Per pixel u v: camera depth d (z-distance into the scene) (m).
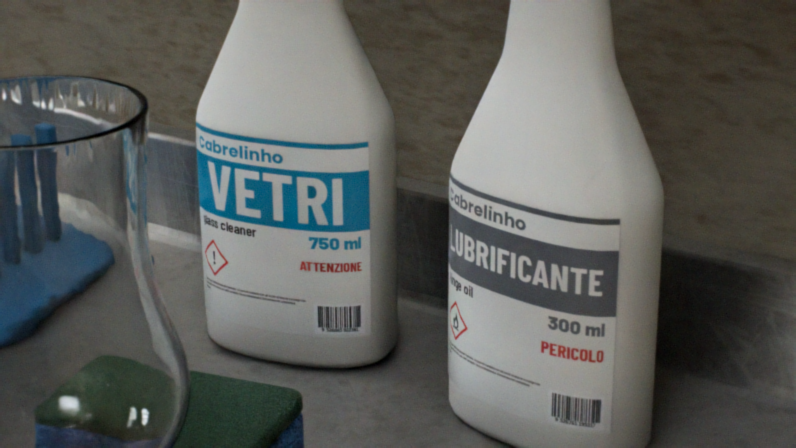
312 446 0.699
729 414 0.723
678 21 0.731
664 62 0.741
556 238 0.646
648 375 0.675
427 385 0.750
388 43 0.822
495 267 0.670
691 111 0.741
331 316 0.752
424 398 0.739
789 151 0.721
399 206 0.822
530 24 0.642
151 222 0.924
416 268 0.829
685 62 0.735
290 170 0.730
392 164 0.745
